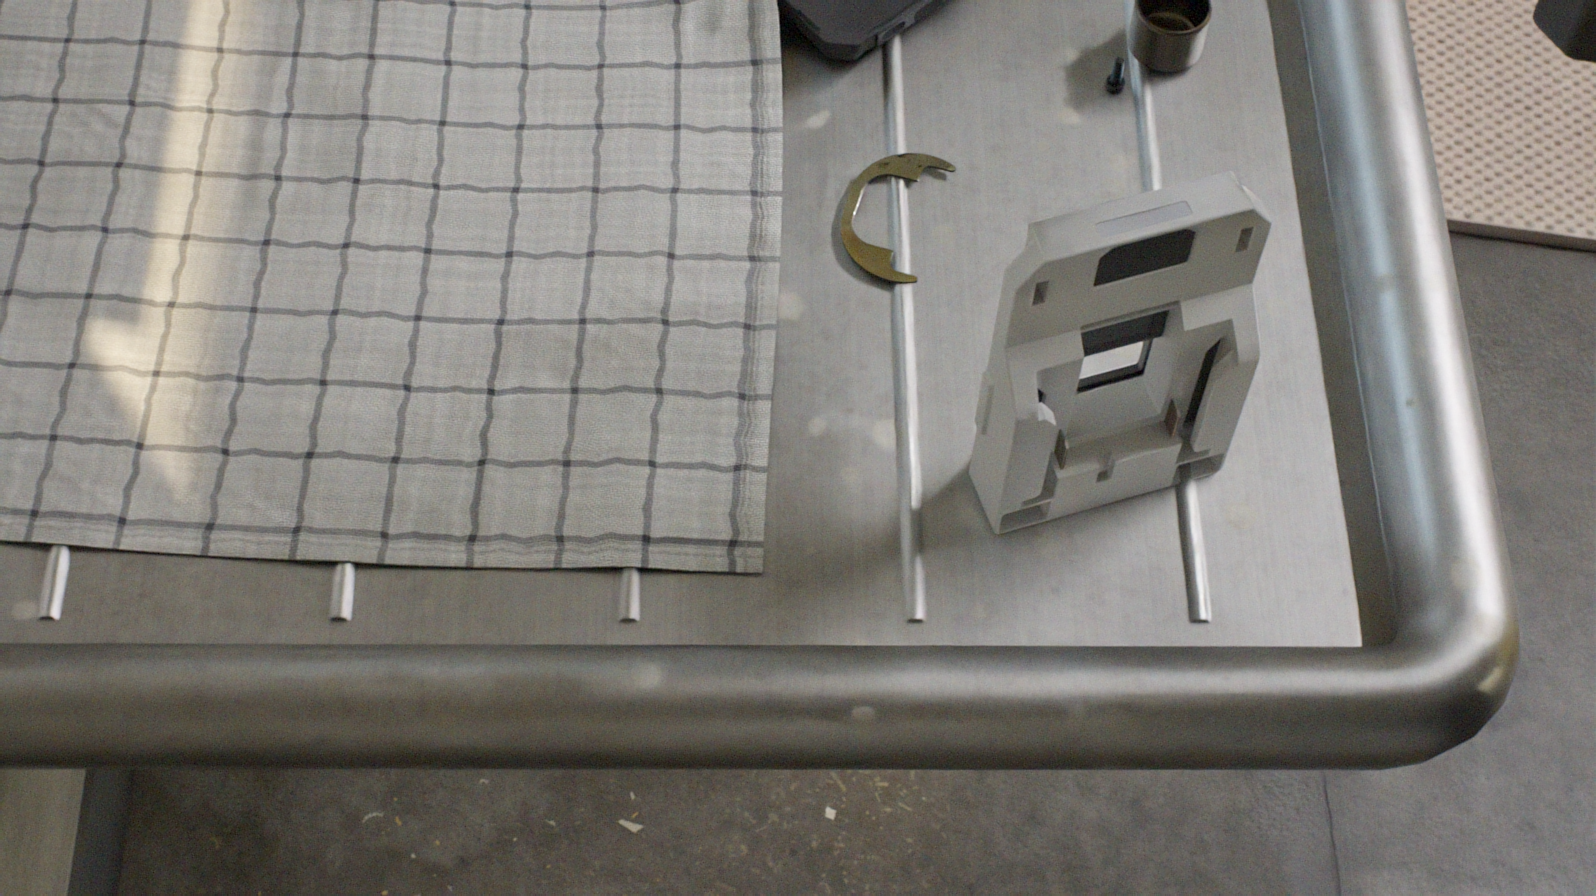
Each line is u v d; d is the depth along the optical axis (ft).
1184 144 2.866
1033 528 2.589
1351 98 2.834
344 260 2.735
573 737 2.398
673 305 2.717
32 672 2.392
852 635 2.516
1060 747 2.418
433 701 2.391
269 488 2.582
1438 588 2.494
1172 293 2.375
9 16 2.912
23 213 2.761
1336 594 2.558
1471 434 2.590
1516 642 2.483
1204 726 2.414
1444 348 2.643
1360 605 2.552
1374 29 2.873
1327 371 2.704
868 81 2.902
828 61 2.917
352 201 2.778
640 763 2.422
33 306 2.694
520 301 2.718
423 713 2.388
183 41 2.896
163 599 2.516
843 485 2.610
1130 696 2.414
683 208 2.789
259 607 2.514
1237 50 2.944
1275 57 2.940
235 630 2.499
